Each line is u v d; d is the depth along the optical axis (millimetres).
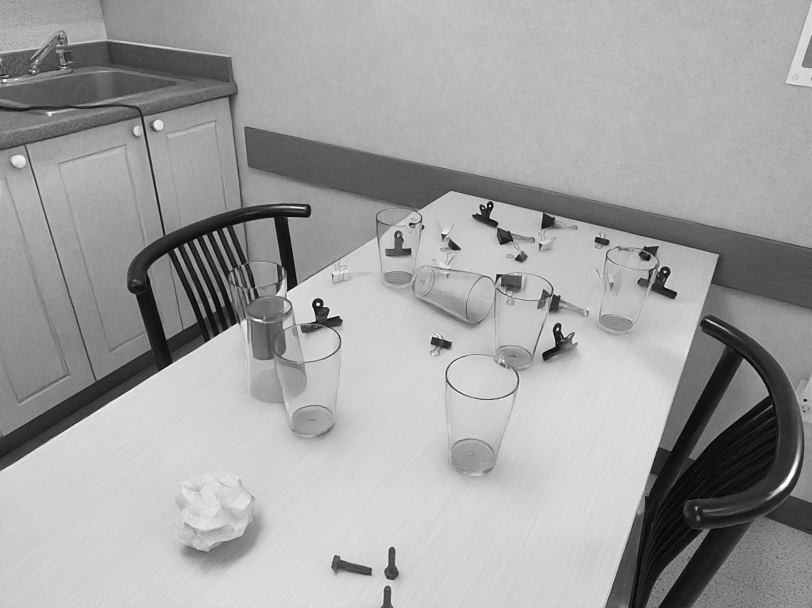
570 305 1121
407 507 711
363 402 873
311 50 1710
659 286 1177
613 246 1376
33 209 1482
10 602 586
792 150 1218
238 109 1954
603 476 763
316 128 1825
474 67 1488
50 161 1485
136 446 779
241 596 604
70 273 1623
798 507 1554
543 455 792
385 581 625
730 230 1344
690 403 1589
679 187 1365
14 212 1449
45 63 1949
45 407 1672
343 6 1597
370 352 982
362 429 824
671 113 1305
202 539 619
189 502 619
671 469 1103
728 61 1207
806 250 1272
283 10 1698
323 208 1955
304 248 2082
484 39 1444
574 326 1072
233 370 927
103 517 680
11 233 1452
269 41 1771
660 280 1164
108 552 641
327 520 690
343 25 1622
